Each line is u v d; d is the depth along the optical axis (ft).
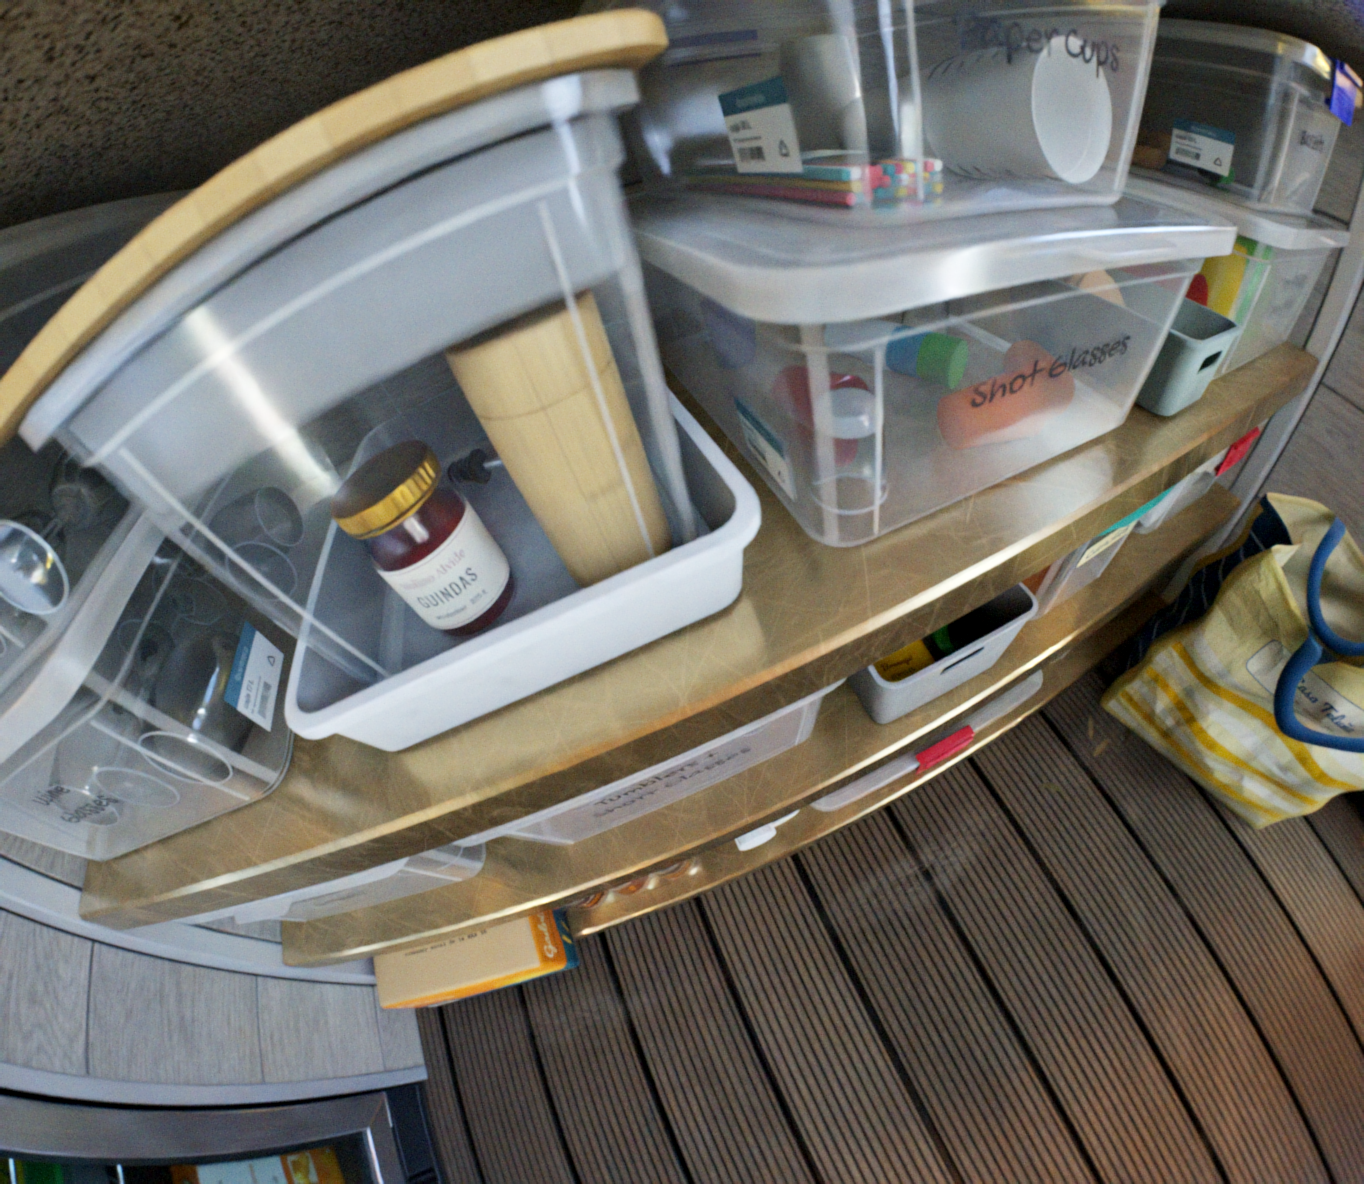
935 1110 1.244
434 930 1.239
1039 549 0.849
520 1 0.652
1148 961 1.354
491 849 1.405
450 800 0.704
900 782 2.096
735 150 0.627
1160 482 0.924
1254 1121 0.634
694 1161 1.264
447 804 0.702
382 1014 1.589
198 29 0.225
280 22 0.329
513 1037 1.703
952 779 2.180
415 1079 1.476
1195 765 1.657
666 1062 1.582
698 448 0.841
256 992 1.090
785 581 0.867
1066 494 0.865
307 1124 0.861
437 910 1.282
